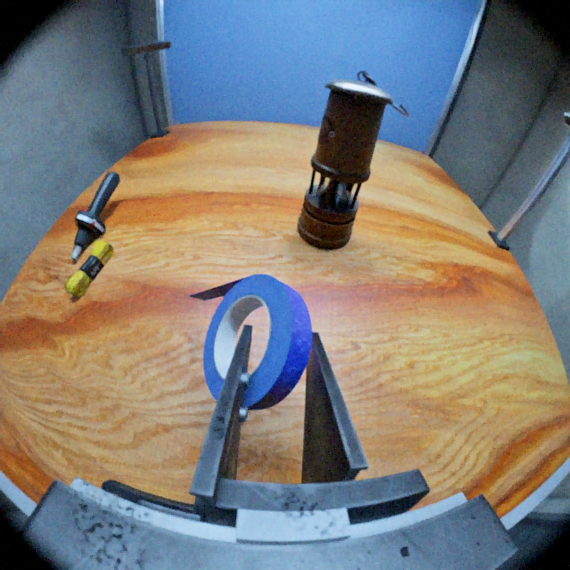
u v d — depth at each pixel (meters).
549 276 0.753
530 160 0.779
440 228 0.396
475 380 0.211
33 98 0.251
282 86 0.600
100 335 0.199
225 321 0.128
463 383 0.209
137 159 0.473
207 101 0.633
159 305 0.233
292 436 0.172
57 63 0.252
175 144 0.535
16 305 0.188
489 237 0.425
